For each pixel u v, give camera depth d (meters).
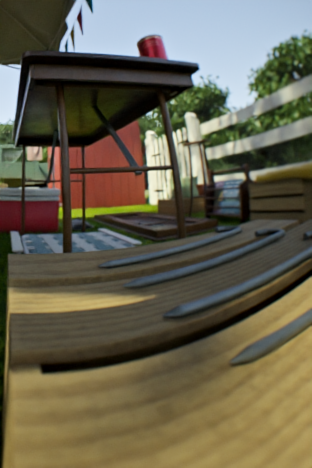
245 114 1.790
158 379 0.051
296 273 0.079
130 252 0.241
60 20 2.137
